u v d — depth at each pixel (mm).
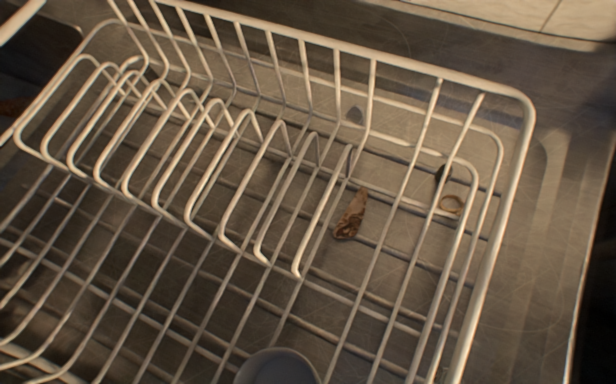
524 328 296
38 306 334
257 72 435
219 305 339
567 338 289
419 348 282
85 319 350
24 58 714
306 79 328
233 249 334
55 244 384
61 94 453
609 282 743
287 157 363
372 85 298
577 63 325
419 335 289
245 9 452
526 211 337
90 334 319
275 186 349
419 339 287
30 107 356
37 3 335
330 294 309
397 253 334
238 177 386
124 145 419
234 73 439
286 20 438
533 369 285
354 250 343
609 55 311
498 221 212
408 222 346
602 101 350
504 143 364
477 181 327
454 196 346
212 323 334
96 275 362
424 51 389
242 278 346
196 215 374
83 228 386
